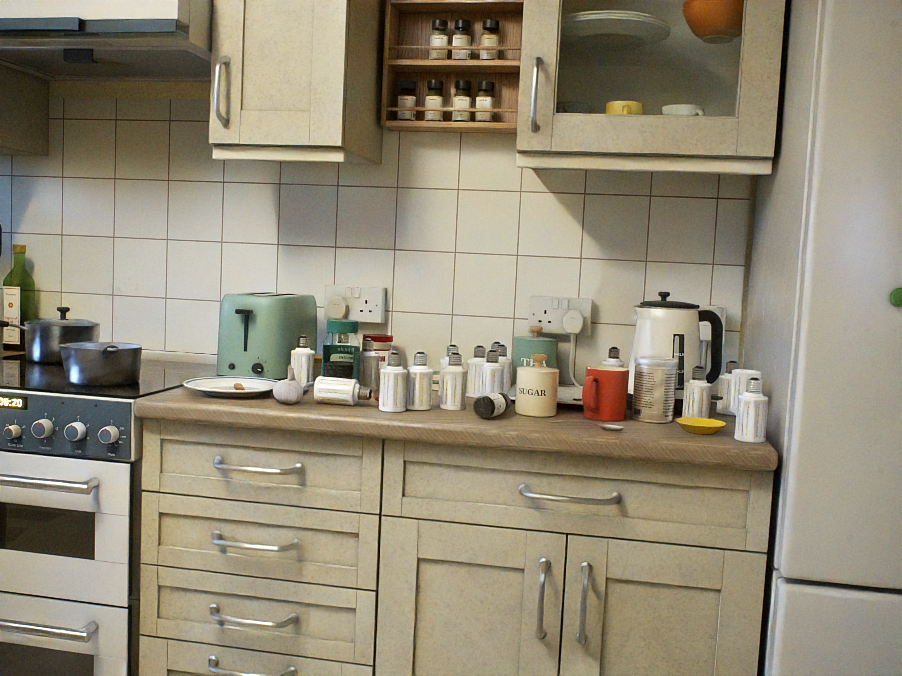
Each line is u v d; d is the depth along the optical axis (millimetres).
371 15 2013
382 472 1646
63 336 2107
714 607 1550
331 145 1868
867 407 1409
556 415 1714
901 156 1372
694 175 2046
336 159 1889
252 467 1635
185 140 2267
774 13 1689
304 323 2019
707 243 2052
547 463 1577
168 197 2287
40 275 2370
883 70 1368
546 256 2121
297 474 1663
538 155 1811
